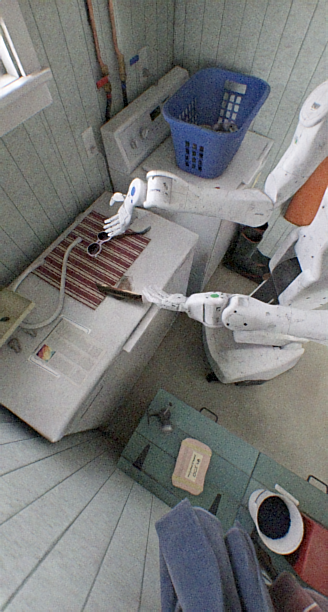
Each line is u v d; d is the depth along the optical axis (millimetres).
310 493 1023
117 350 871
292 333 650
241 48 1114
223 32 1103
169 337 1770
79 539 499
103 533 567
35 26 705
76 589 390
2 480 522
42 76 753
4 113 731
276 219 1734
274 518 916
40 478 617
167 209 666
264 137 1332
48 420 768
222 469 1052
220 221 1114
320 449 1493
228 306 699
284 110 1212
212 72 1125
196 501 1003
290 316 641
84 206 1253
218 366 1335
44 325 890
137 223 1115
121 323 910
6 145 792
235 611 290
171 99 997
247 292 1941
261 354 1349
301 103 1157
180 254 1048
